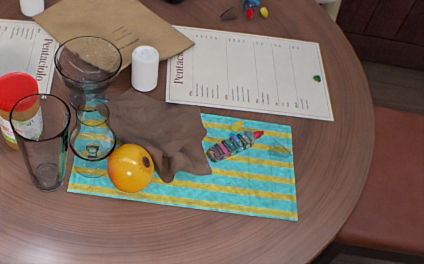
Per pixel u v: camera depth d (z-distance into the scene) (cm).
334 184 87.1
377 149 127.3
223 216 82.5
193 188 84.5
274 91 97.4
